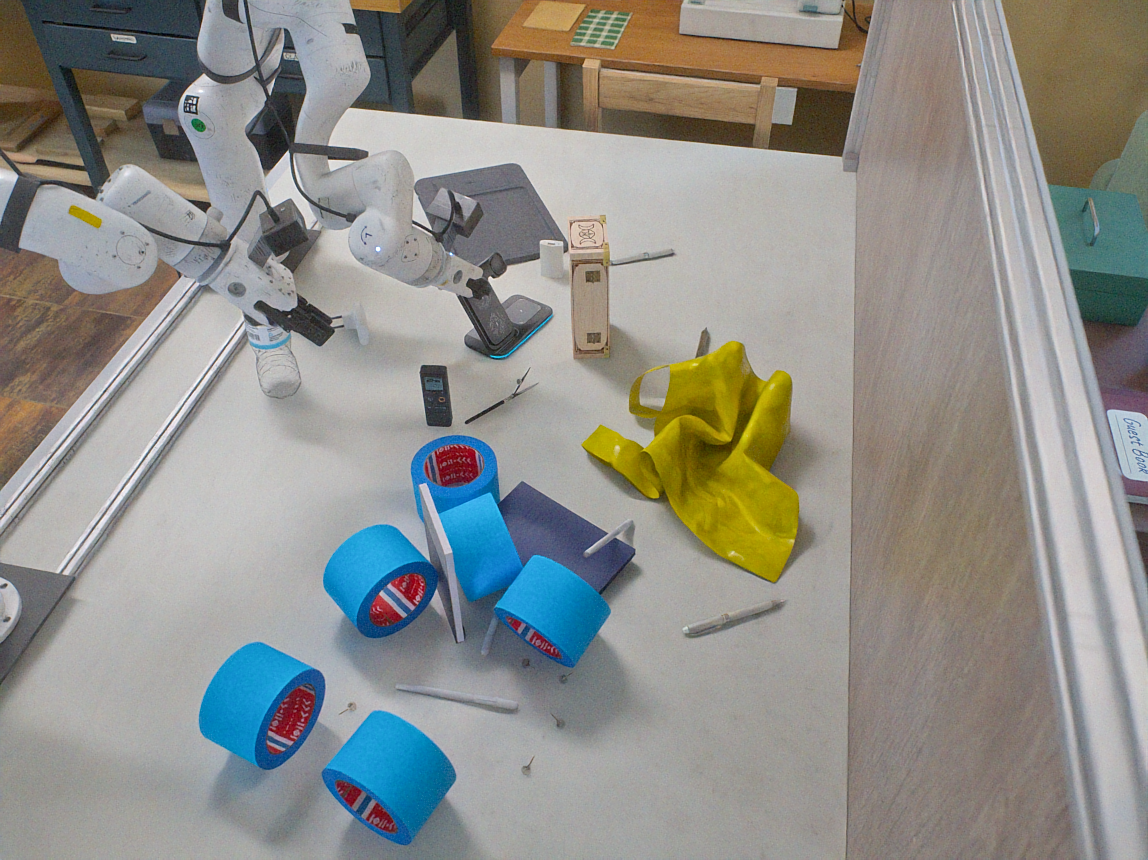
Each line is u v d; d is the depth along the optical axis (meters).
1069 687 0.419
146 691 1.149
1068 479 0.489
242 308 1.205
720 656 1.180
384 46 2.528
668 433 1.319
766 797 1.055
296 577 1.266
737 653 1.183
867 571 1.143
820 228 1.842
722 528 1.307
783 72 2.379
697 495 1.330
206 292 1.704
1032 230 0.637
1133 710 0.392
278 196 1.928
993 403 0.707
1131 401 1.384
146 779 1.072
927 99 1.216
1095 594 0.439
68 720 1.122
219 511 1.347
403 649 1.189
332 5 1.249
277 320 1.222
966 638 0.687
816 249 1.793
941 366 0.903
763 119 2.057
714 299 1.686
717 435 1.379
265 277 1.209
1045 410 0.515
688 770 1.077
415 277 1.339
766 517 1.306
